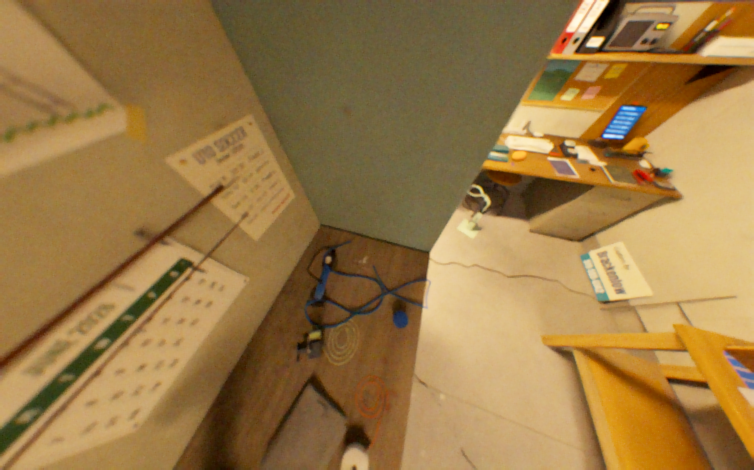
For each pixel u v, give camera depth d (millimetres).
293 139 496
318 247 800
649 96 1276
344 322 612
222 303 460
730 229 967
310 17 280
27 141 190
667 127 1331
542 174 1303
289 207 627
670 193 1152
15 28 171
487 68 265
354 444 449
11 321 205
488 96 291
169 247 327
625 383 996
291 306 653
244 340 573
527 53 242
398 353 561
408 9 243
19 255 201
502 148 1424
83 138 220
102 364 264
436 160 413
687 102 1245
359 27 272
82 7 201
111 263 267
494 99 292
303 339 590
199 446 456
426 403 1117
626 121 1338
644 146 1442
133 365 318
